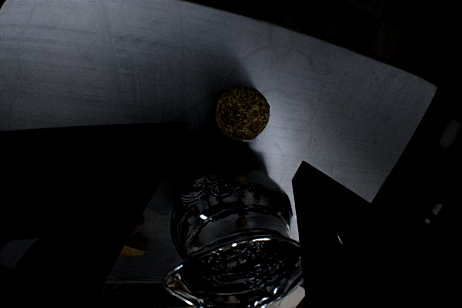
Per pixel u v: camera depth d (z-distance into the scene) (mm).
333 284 63
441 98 1174
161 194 178
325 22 896
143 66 130
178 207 146
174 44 127
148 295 235
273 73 147
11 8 97
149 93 138
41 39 110
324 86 159
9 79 115
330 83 158
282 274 151
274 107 159
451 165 1588
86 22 112
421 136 1347
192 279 137
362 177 215
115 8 112
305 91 158
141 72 131
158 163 68
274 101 157
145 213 185
